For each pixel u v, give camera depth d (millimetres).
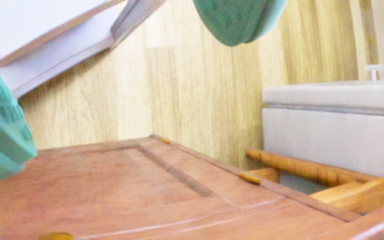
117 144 893
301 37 1208
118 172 591
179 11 1054
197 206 388
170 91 1059
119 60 1003
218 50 1103
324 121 833
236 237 294
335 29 1265
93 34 829
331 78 1265
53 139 951
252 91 1151
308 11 1216
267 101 1087
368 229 227
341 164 783
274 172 998
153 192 462
